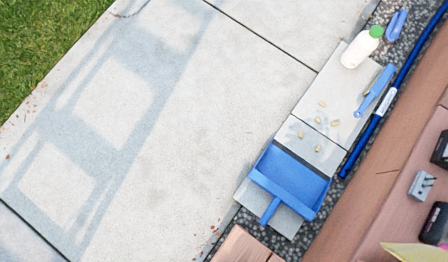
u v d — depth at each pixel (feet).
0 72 4.022
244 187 3.617
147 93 3.992
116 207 3.621
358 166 3.756
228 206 3.625
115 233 3.545
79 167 3.742
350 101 3.894
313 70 4.093
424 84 3.367
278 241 3.533
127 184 3.691
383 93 4.003
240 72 4.069
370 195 2.834
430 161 2.407
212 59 4.118
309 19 4.276
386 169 2.873
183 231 3.553
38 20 4.286
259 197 3.587
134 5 4.334
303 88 4.010
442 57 3.345
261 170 3.655
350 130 3.796
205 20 4.270
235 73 4.066
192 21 4.266
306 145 3.747
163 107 3.942
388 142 3.304
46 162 3.757
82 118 3.903
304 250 3.507
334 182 3.707
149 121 3.894
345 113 3.853
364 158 3.686
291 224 3.510
